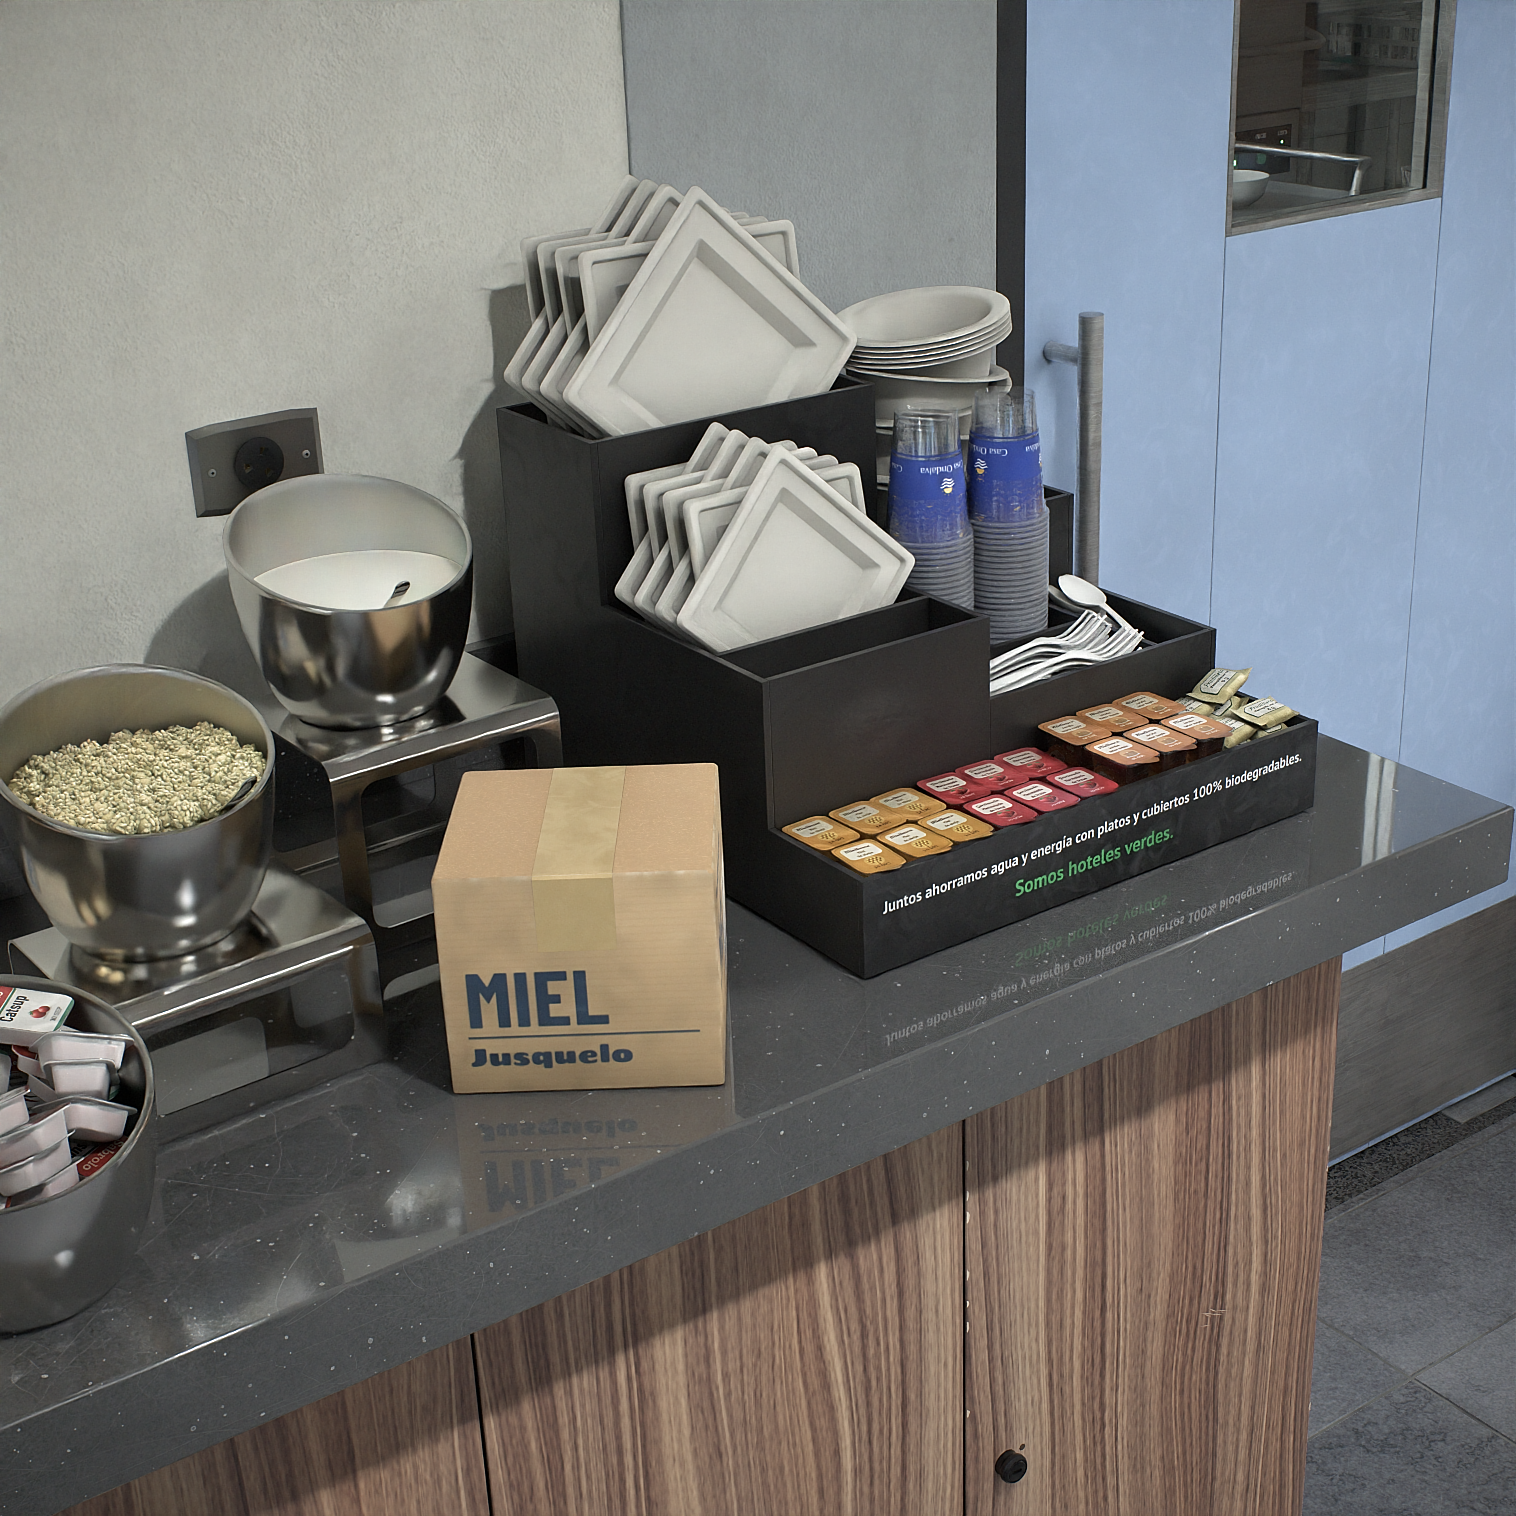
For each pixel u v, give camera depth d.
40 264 1.584
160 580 1.707
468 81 1.730
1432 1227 2.832
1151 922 1.590
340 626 1.513
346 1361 1.248
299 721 1.592
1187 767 1.650
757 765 1.568
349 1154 1.353
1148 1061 1.724
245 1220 1.293
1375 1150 2.996
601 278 1.675
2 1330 1.193
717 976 1.377
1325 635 2.613
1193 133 2.257
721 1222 1.383
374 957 1.423
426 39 1.700
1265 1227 1.881
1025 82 2.039
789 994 1.514
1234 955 1.598
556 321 1.720
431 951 1.590
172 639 1.727
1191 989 1.581
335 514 1.650
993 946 1.566
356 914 1.562
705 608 1.610
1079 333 2.175
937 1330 1.675
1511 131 2.537
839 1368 1.624
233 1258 1.259
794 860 1.559
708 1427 1.564
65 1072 1.205
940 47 1.972
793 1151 1.401
